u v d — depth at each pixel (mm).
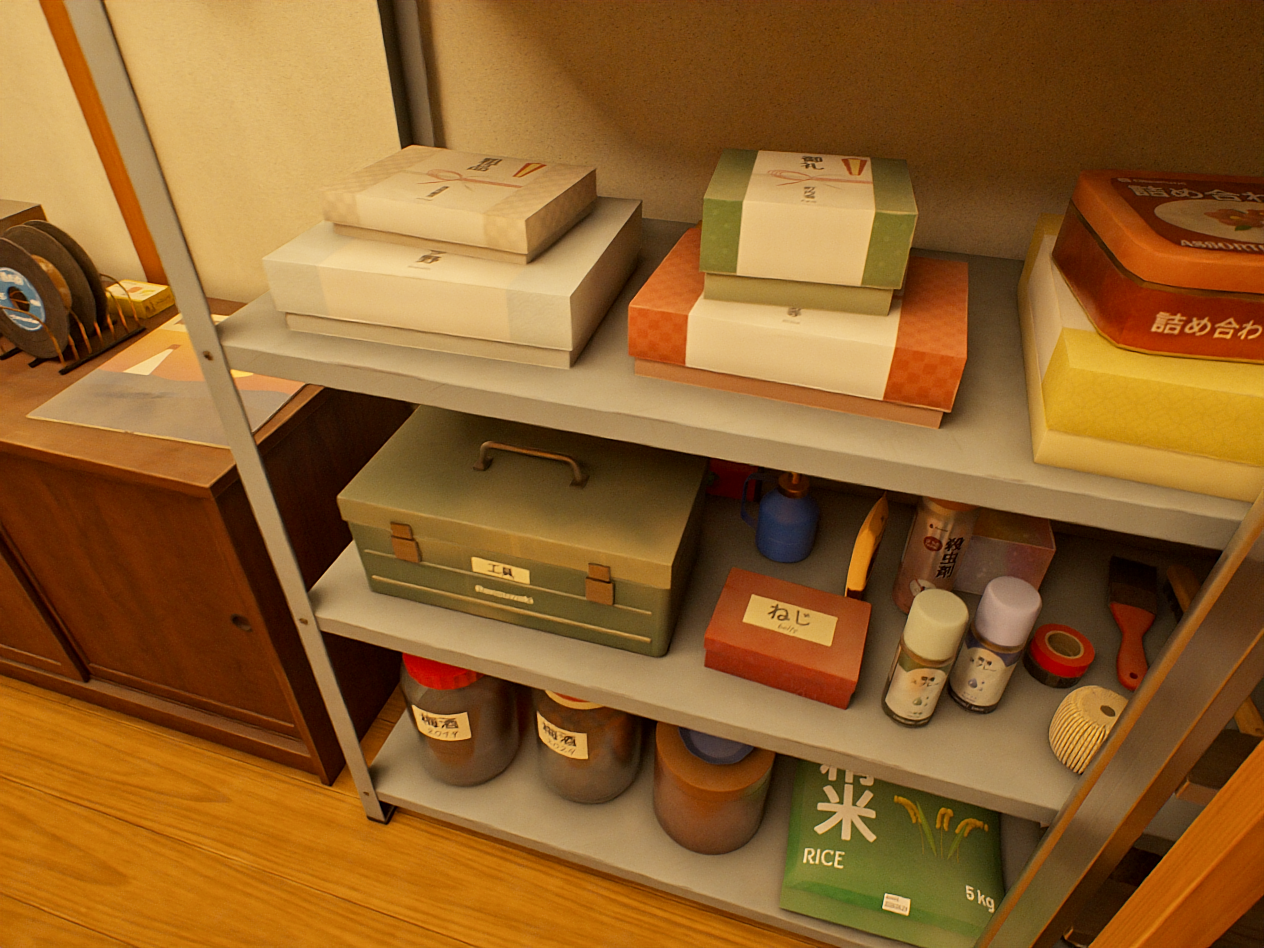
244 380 1208
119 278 1524
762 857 1243
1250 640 534
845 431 692
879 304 696
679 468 1041
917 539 999
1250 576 549
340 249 809
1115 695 873
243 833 1384
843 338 670
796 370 702
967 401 731
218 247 1405
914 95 944
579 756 1213
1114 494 623
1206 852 519
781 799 1320
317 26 1115
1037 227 864
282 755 1465
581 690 985
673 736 1204
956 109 940
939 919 1141
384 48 1046
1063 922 779
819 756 919
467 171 857
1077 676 962
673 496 995
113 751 1511
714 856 1244
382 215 798
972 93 925
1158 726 638
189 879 1321
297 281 795
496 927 1262
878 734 922
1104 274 637
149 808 1420
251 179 1299
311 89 1174
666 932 1256
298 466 1191
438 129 1151
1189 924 551
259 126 1237
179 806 1423
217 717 1473
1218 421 586
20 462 1176
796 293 706
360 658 1469
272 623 1200
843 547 1174
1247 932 771
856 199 665
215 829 1389
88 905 1288
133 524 1182
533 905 1289
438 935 1252
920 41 911
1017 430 693
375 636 1055
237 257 1405
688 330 715
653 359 745
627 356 796
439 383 760
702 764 1166
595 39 1015
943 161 976
